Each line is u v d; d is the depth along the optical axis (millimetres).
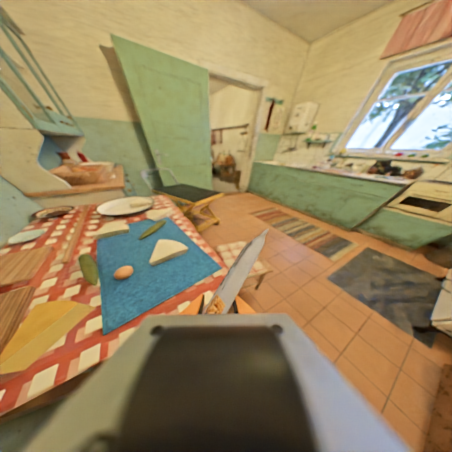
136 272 406
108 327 284
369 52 1402
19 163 627
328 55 1640
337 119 1801
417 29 1120
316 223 1983
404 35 1187
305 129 2070
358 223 1636
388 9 1233
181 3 1113
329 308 935
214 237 1615
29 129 576
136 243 523
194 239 560
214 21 1253
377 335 807
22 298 320
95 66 1131
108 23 1031
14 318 284
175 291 358
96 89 1213
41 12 901
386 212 1469
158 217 671
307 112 1875
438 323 727
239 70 1580
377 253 1444
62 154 1119
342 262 1317
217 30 1298
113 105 1323
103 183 905
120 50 1045
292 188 2169
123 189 913
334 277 1160
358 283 1115
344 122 1759
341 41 1519
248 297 987
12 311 296
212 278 426
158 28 1144
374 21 1311
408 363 704
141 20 1084
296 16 1373
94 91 1216
